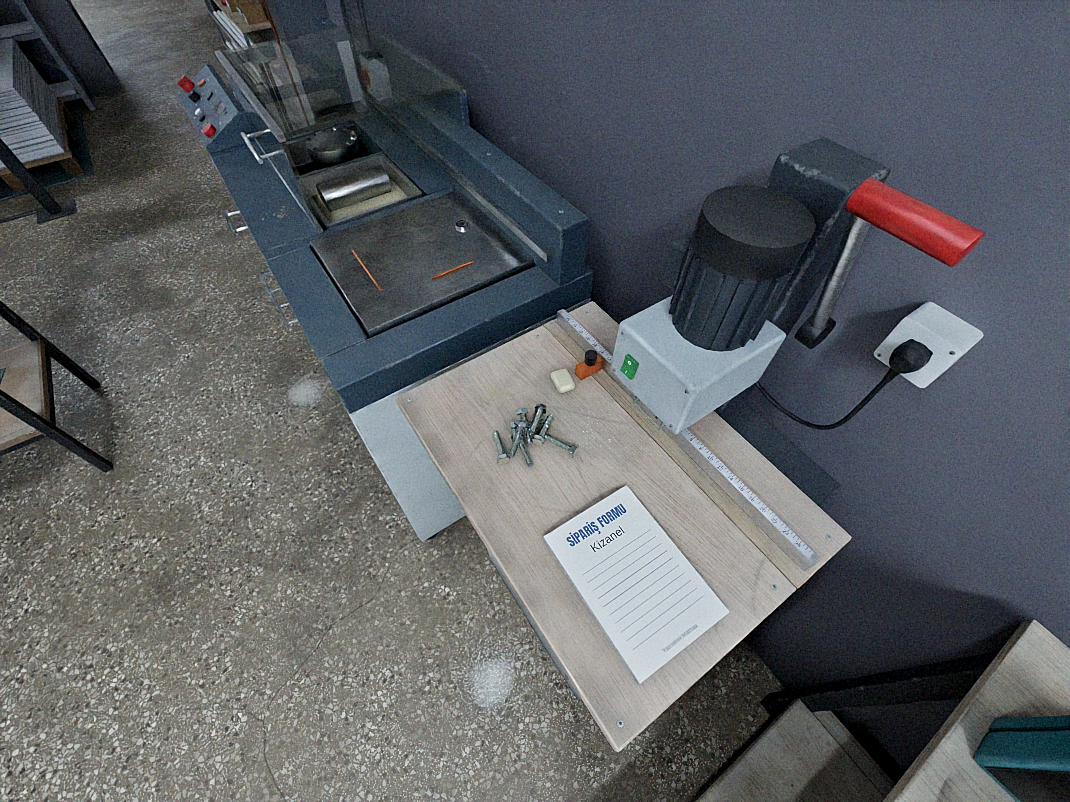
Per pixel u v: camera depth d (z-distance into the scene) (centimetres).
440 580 149.8
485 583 149.3
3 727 126.3
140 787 119.1
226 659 136.4
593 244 111.5
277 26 273.1
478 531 67.0
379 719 128.0
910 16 47.2
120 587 148.2
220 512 163.2
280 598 146.5
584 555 63.3
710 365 56.3
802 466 75.7
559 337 89.1
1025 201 46.5
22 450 177.7
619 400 80.4
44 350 170.2
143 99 363.6
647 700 54.8
